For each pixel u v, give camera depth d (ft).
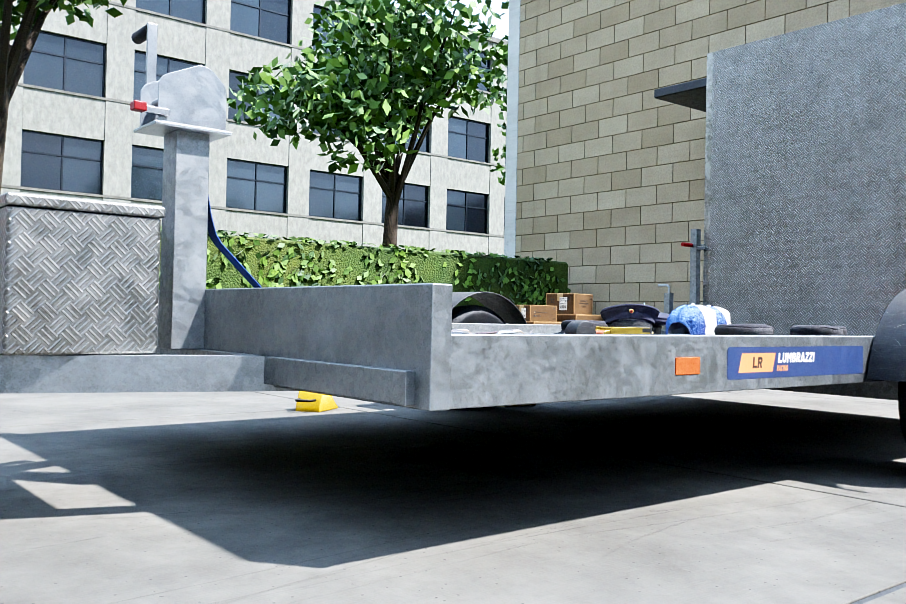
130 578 4.390
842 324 13.638
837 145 13.786
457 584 4.394
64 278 5.367
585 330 7.032
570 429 10.633
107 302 5.528
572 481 7.238
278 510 5.955
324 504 6.170
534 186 34.116
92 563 4.637
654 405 13.866
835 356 7.119
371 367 4.824
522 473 7.559
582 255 32.072
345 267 25.162
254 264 23.366
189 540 5.135
